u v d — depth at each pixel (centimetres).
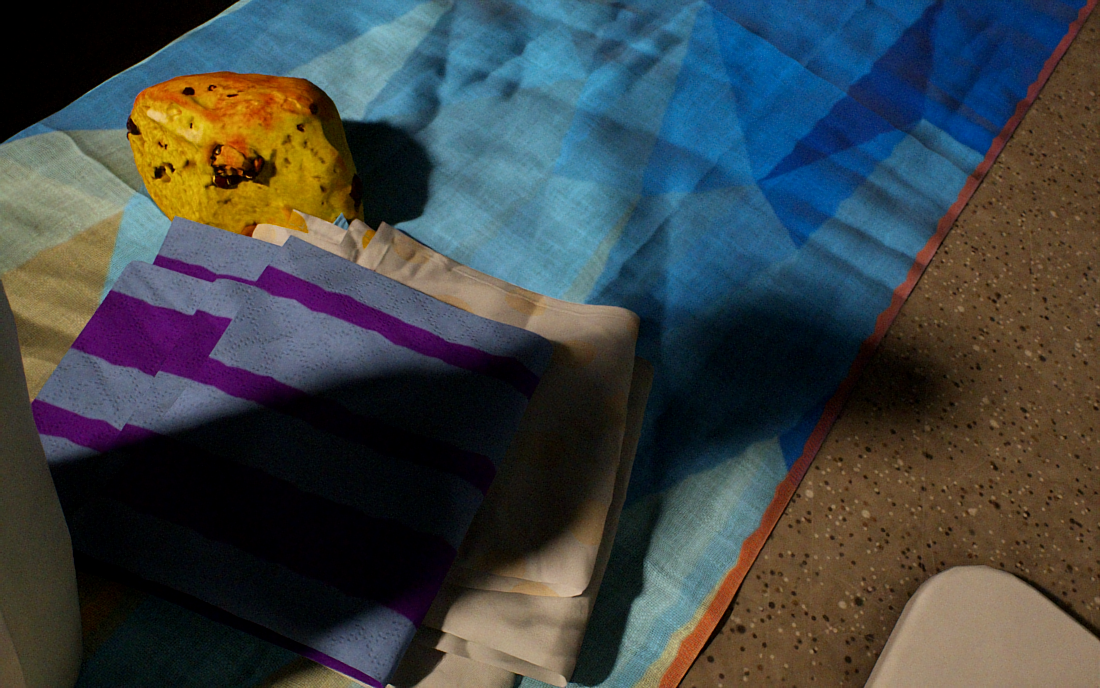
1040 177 54.3
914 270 48.5
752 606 37.8
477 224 43.7
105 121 41.8
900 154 52.4
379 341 37.3
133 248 39.2
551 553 34.3
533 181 45.7
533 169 46.1
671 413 41.2
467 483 34.6
